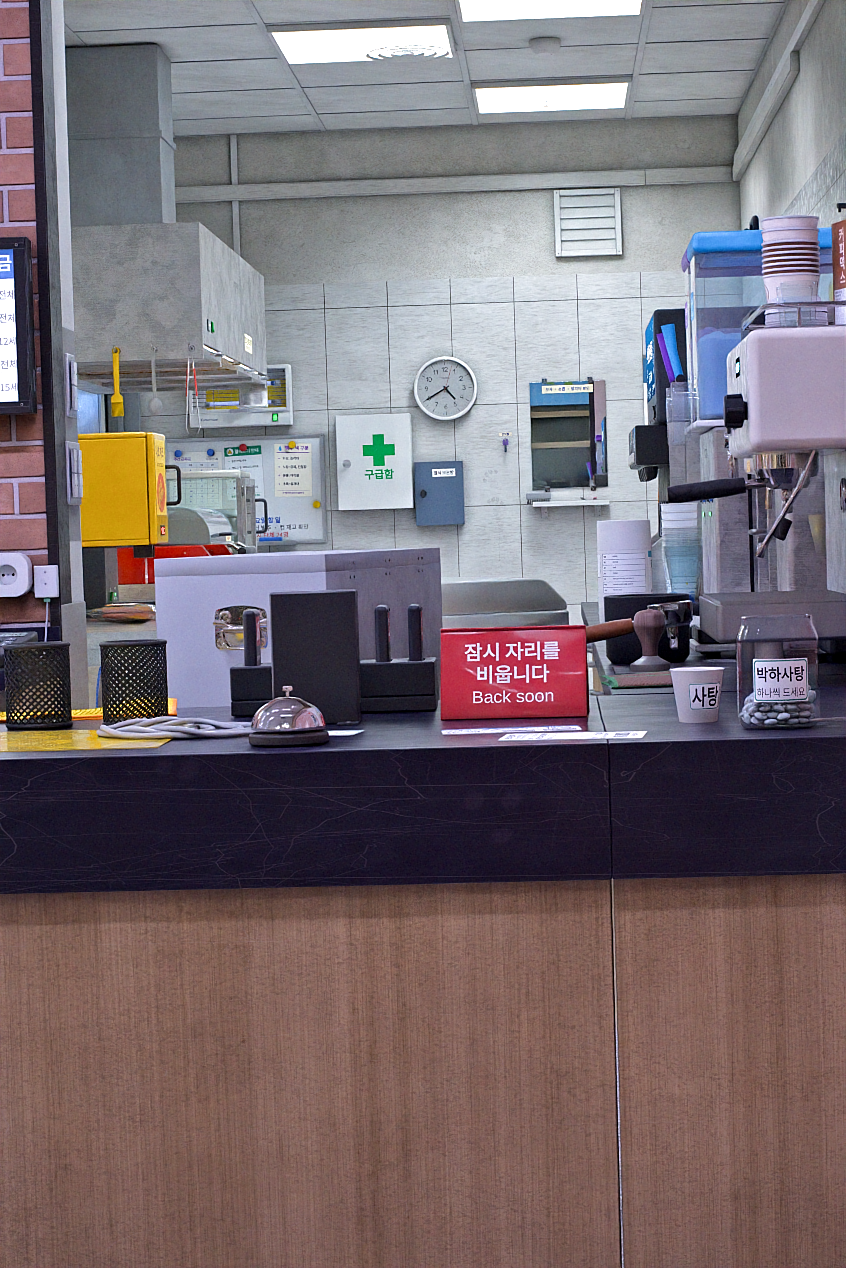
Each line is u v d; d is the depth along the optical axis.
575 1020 2.672
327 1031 2.686
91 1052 2.700
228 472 8.678
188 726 2.914
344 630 2.999
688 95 9.663
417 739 2.757
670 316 6.592
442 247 10.244
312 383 10.292
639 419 10.232
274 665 3.005
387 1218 2.691
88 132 8.304
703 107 9.963
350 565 3.782
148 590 7.686
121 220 8.310
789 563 4.122
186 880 2.667
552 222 10.218
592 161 10.200
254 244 10.281
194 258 7.604
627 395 10.230
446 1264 2.690
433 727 2.915
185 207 10.289
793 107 7.894
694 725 2.826
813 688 3.364
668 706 3.125
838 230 3.654
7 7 4.845
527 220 10.222
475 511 10.280
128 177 8.303
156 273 7.611
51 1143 2.706
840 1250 2.668
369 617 3.866
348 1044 2.686
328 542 10.315
